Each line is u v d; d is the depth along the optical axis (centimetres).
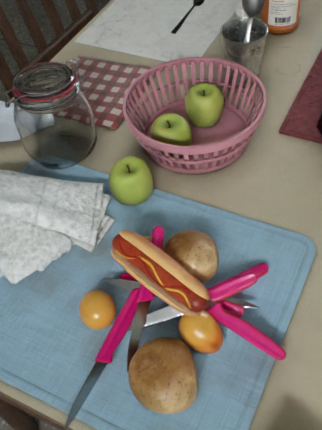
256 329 60.7
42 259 71.5
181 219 76.4
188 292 60.0
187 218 76.4
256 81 83.9
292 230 73.8
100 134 90.5
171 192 80.5
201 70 89.8
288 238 72.5
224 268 70.3
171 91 91.3
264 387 60.0
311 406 58.2
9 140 90.0
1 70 127.9
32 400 61.6
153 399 55.0
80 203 76.2
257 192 78.9
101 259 73.1
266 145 85.1
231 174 81.7
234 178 81.2
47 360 64.2
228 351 62.8
